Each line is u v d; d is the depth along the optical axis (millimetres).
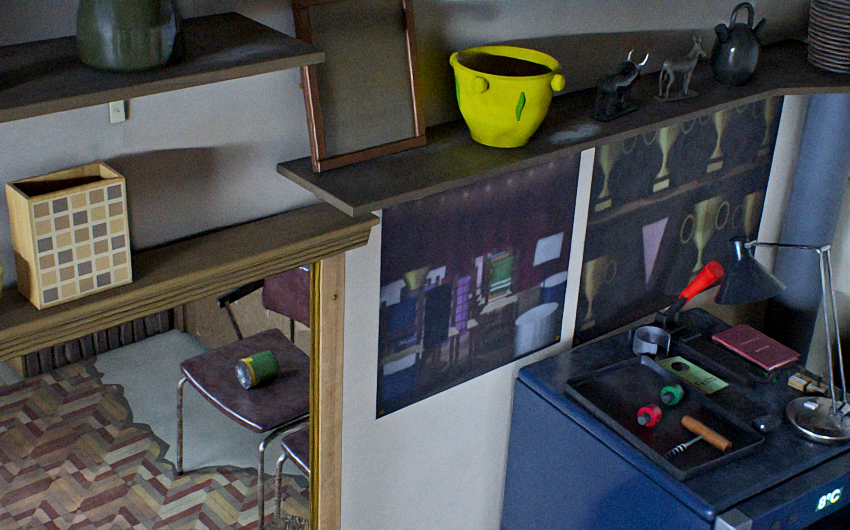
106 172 1401
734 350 2183
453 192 1875
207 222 1585
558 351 2229
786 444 1932
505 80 1633
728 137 2329
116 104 1426
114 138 1446
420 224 1853
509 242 2012
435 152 1690
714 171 2343
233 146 1566
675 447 1903
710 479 1836
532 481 2146
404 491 2084
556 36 1895
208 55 1316
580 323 2239
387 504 2067
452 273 1947
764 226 2553
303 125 1629
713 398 2046
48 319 1357
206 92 1507
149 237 1534
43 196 1318
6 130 1352
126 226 1405
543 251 2082
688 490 1810
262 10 1515
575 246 2139
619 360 2143
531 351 2171
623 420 1964
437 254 1906
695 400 2028
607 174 2118
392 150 1662
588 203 2116
